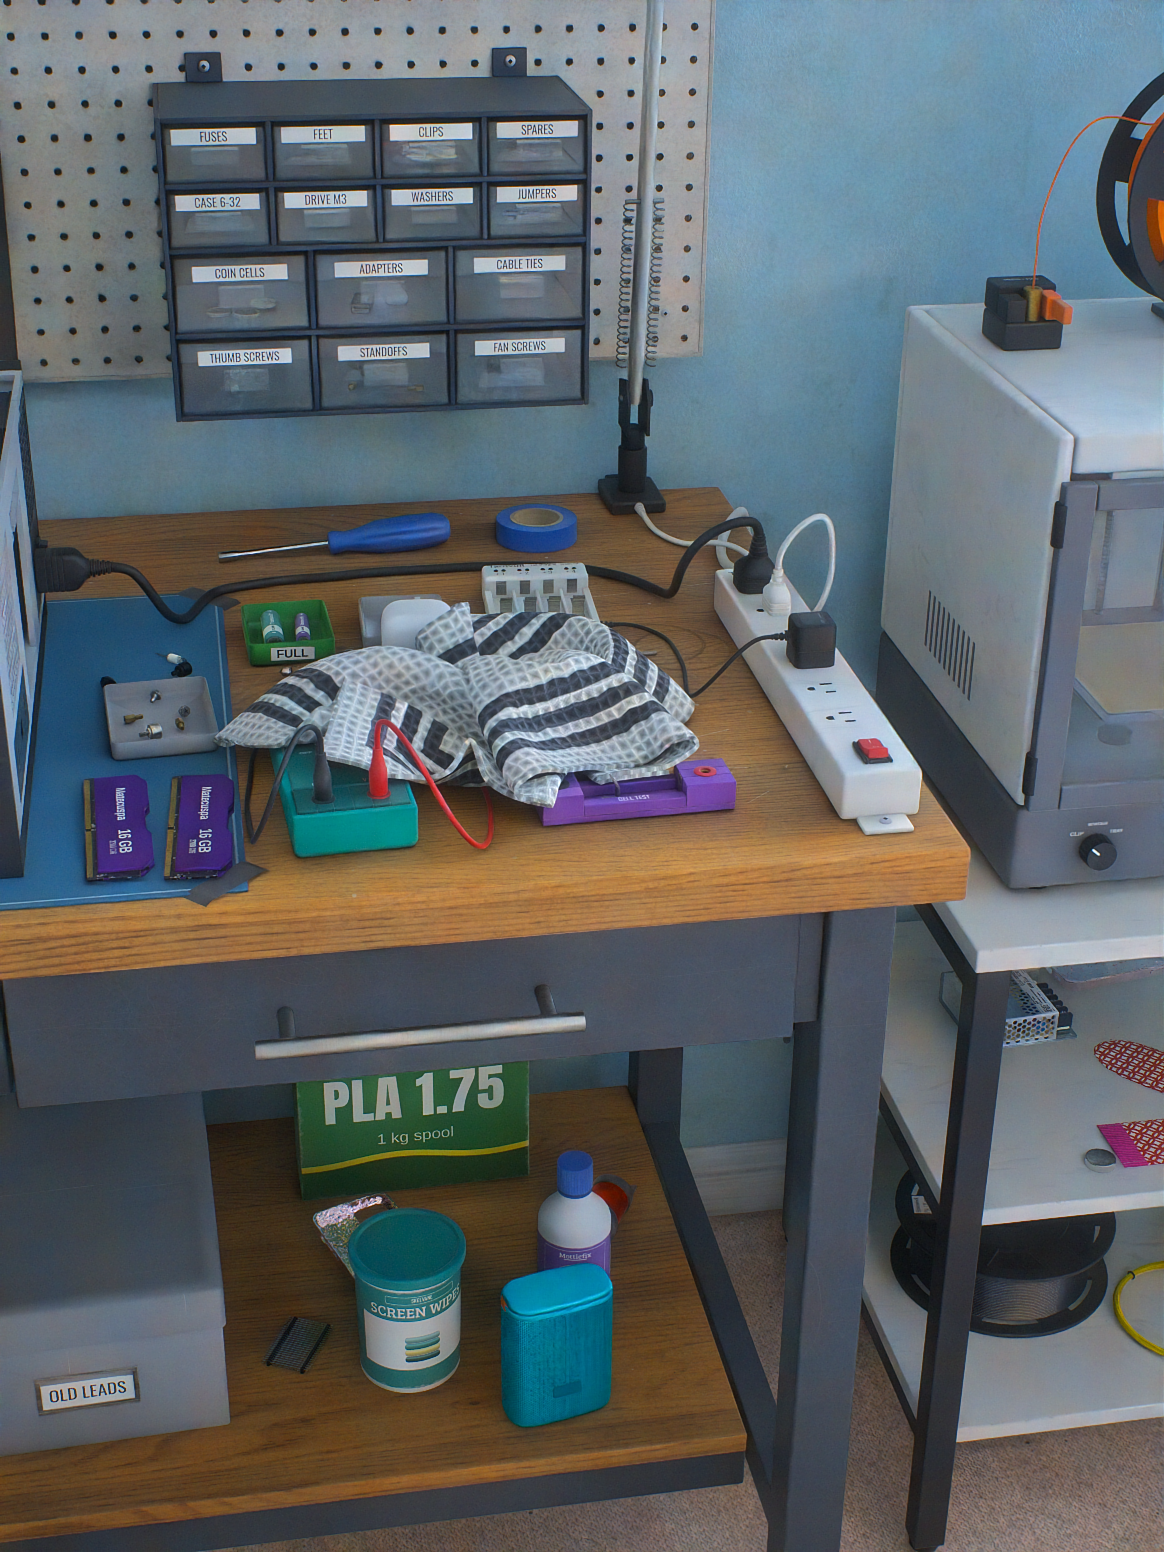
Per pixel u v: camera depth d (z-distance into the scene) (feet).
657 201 5.765
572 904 4.323
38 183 5.664
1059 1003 6.536
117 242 5.766
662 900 4.356
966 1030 5.498
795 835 4.471
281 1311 6.126
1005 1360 6.342
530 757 4.451
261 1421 5.743
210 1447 5.658
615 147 5.885
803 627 4.893
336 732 4.494
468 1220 6.492
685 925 4.510
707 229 6.111
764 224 6.133
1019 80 6.079
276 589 5.614
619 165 5.909
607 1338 5.694
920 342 5.861
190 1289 5.512
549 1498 5.723
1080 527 5.032
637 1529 6.358
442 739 4.648
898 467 6.119
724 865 4.356
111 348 5.887
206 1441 5.677
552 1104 7.018
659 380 6.284
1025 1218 5.790
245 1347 5.994
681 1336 6.054
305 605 5.400
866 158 6.101
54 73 5.551
